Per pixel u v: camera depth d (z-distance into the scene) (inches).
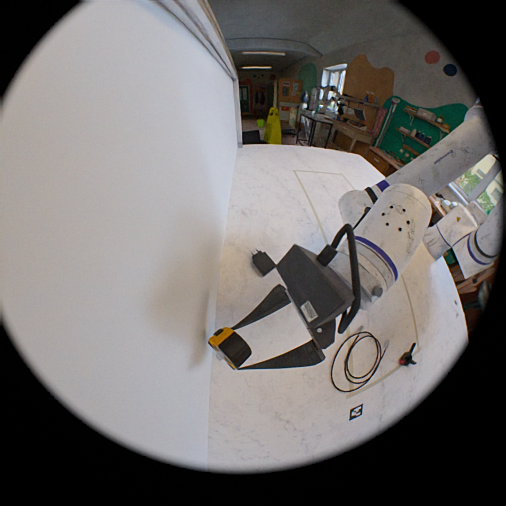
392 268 2.96
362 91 45.93
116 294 2.01
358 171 27.26
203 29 3.39
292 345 7.76
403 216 3.32
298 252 3.86
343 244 5.65
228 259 14.73
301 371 5.68
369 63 27.19
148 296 3.15
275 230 17.04
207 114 9.01
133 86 2.03
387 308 7.15
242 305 11.10
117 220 2.45
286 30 42.11
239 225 18.02
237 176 26.41
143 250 3.35
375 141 52.18
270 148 36.48
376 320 6.84
